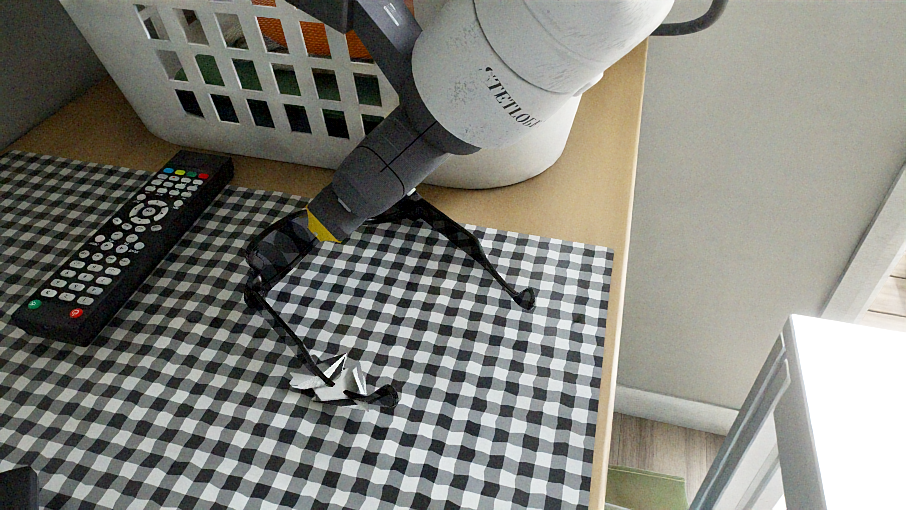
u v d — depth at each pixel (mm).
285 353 413
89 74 690
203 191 513
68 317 411
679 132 954
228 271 469
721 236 1054
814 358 385
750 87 882
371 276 464
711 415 1337
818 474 331
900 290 1677
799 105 880
